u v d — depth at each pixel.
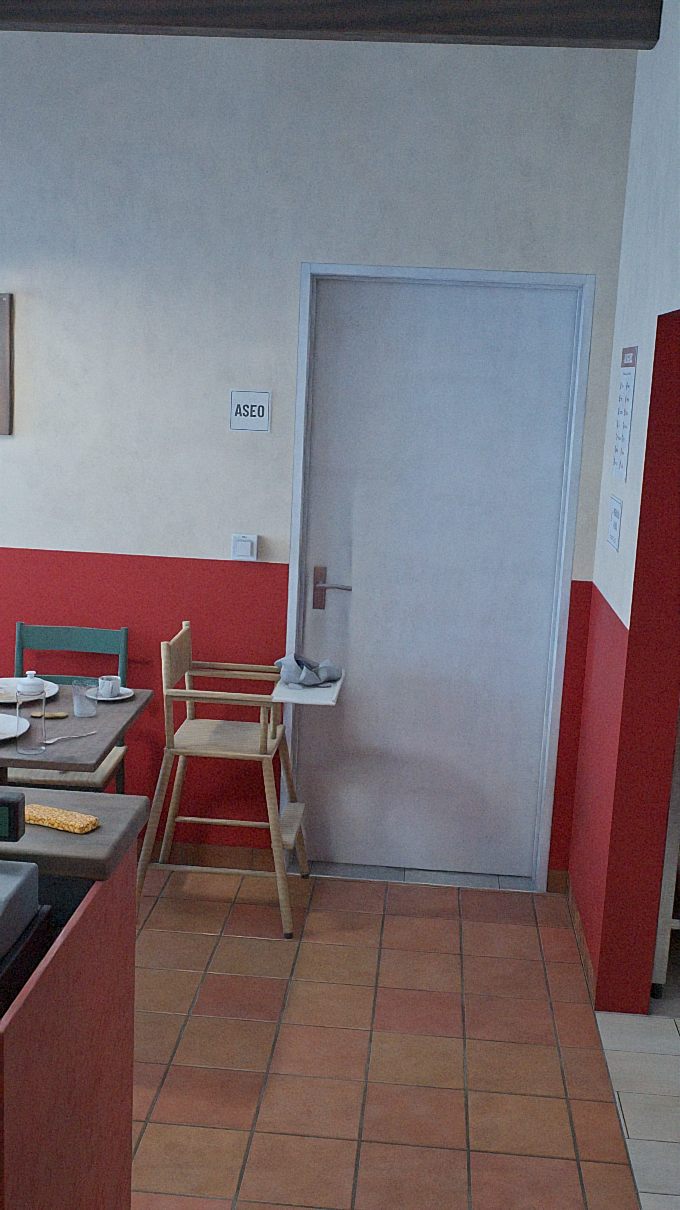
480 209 3.985
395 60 3.923
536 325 4.143
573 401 4.149
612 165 3.930
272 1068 3.200
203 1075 3.154
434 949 3.906
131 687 4.362
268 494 4.202
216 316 4.109
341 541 4.323
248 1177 2.766
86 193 4.070
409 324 4.173
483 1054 3.314
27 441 4.233
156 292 4.110
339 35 3.556
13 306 4.154
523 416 4.199
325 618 4.377
